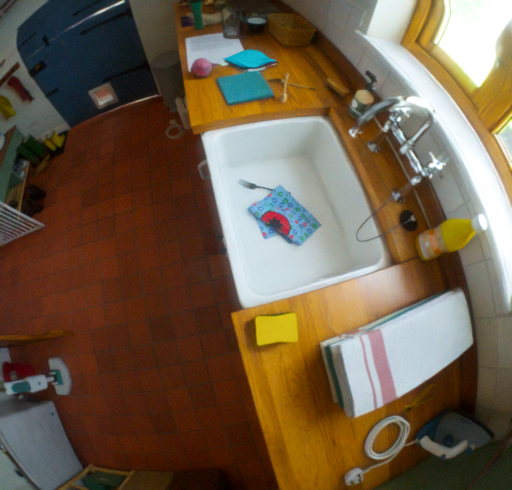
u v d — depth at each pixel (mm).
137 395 1242
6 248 1446
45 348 1274
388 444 420
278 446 429
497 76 166
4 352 1169
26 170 1554
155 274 1428
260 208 771
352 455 417
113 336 1327
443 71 401
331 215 810
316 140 775
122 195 1557
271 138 742
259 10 731
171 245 1474
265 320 471
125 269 1431
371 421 440
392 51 475
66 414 1162
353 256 756
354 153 620
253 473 1126
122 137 1689
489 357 355
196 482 972
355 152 613
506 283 306
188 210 1532
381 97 582
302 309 506
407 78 435
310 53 737
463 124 409
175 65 1314
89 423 1162
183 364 1303
